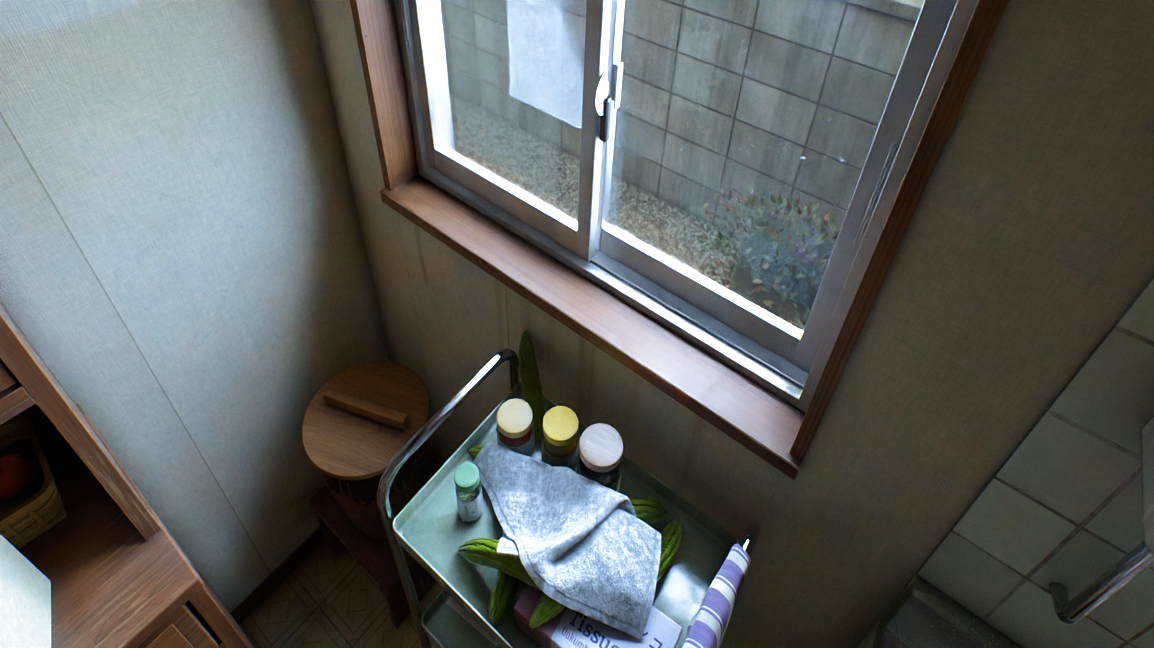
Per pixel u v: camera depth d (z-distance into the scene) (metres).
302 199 1.222
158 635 0.809
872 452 0.732
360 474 1.242
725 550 0.937
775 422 0.848
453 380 1.442
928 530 0.732
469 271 1.156
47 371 0.771
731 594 0.760
